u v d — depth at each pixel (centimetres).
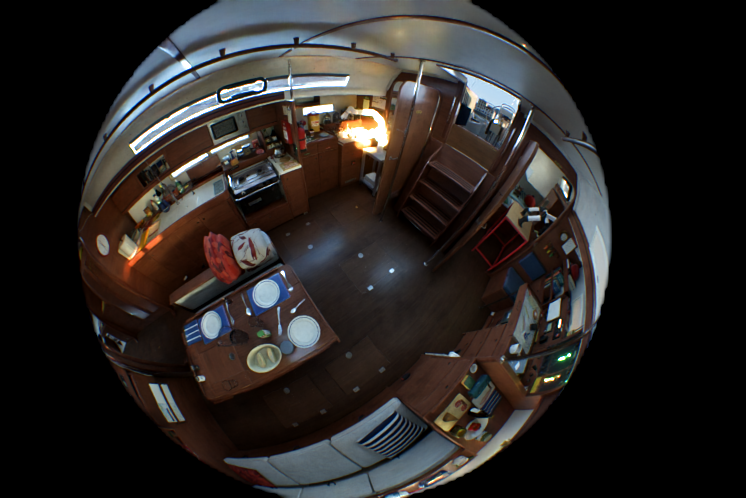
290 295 102.8
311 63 96.9
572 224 46.4
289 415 91.5
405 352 136.8
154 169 99.2
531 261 114.4
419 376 94.8
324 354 135.8
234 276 99.3
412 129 148.4
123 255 67.6
